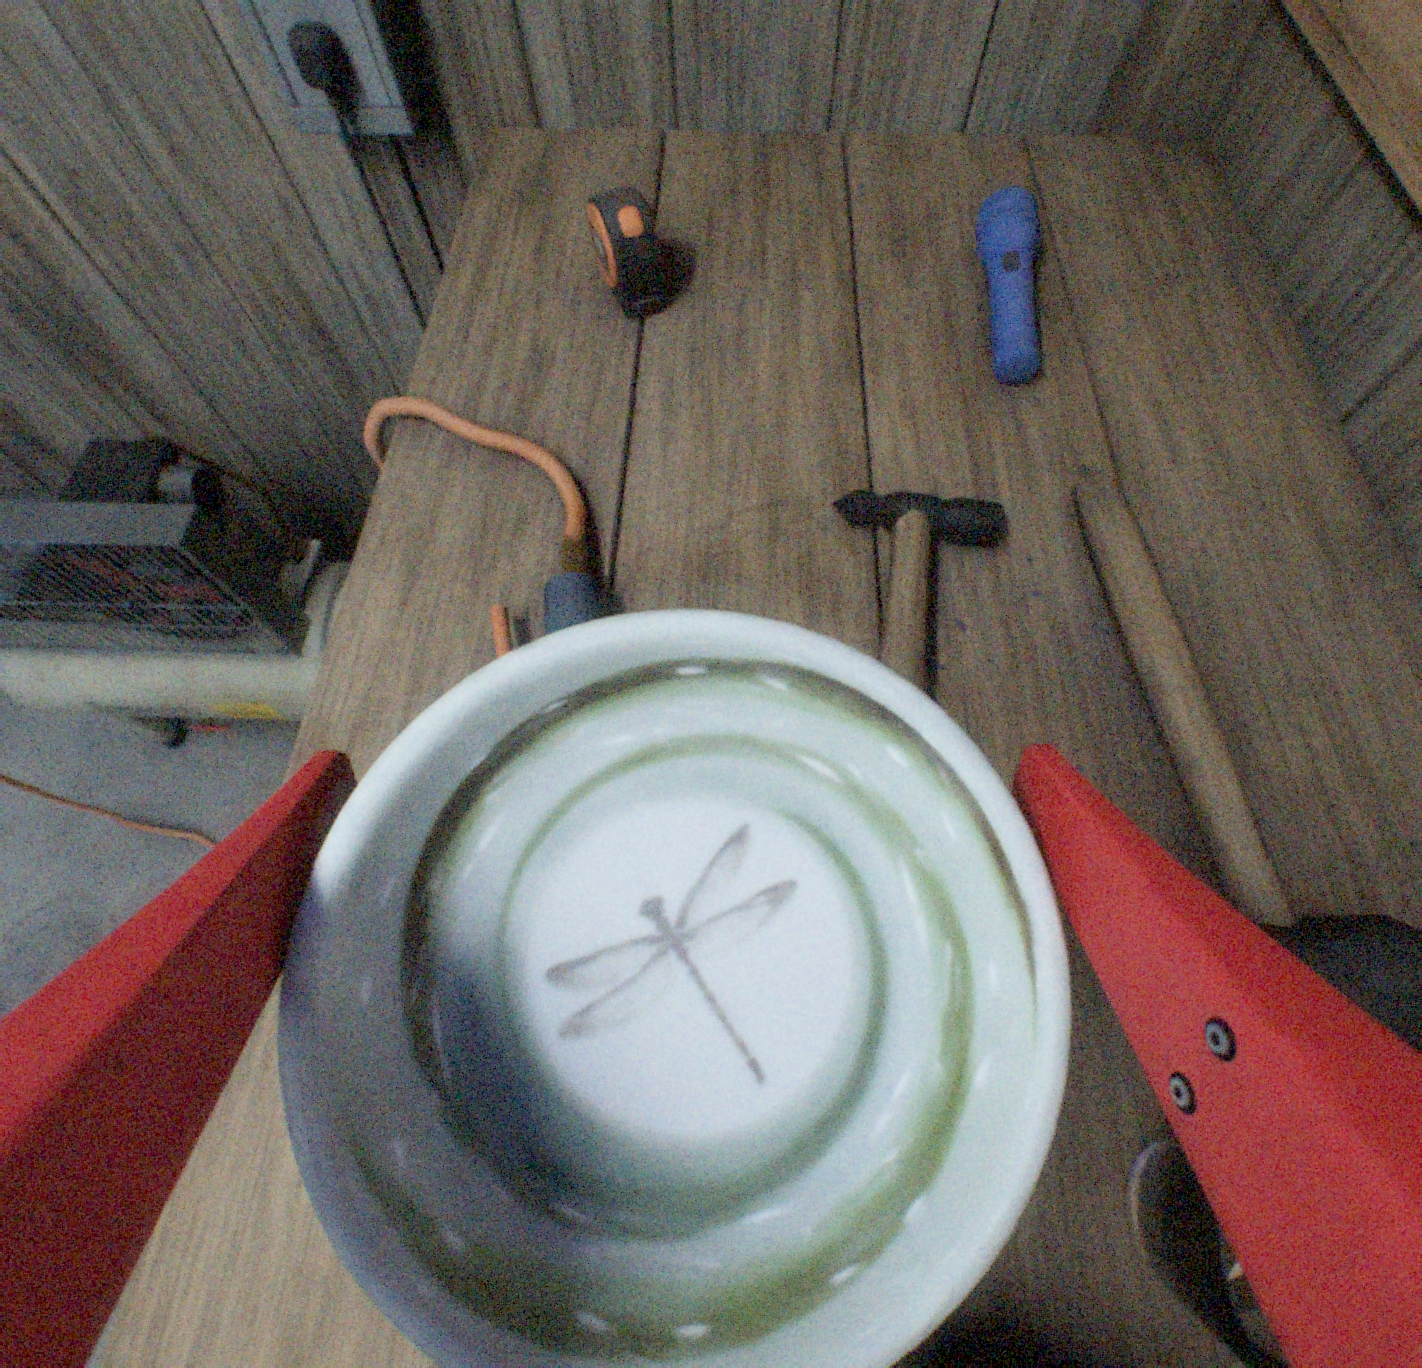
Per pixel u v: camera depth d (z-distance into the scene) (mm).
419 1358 274
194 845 1267
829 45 652
